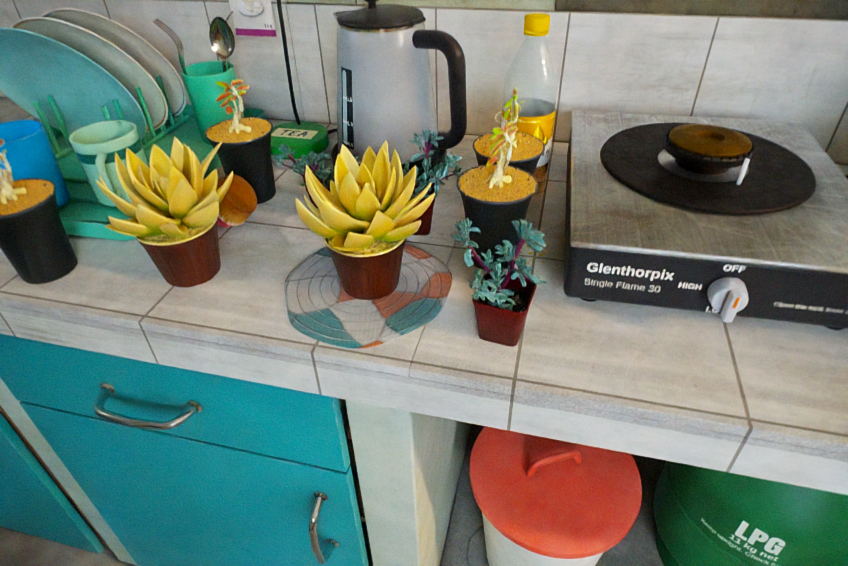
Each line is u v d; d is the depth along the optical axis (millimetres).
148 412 729
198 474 803
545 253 672
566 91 869
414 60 738
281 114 1021
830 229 541
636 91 844
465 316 586
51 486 995
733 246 522
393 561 858
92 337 632
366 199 529
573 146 704
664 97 839
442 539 1096
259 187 769
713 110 833
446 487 1044
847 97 779
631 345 546
